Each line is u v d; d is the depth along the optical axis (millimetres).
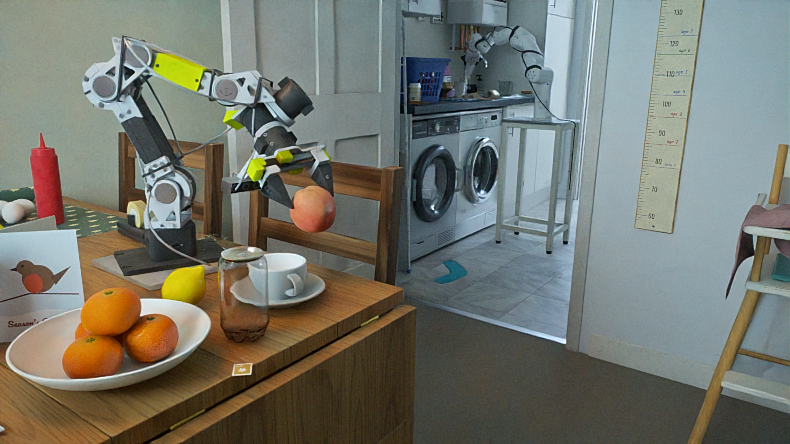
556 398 2048
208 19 2001
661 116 2030
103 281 996
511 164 4266
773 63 1827
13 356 656
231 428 677
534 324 2639
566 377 2189
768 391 1538
